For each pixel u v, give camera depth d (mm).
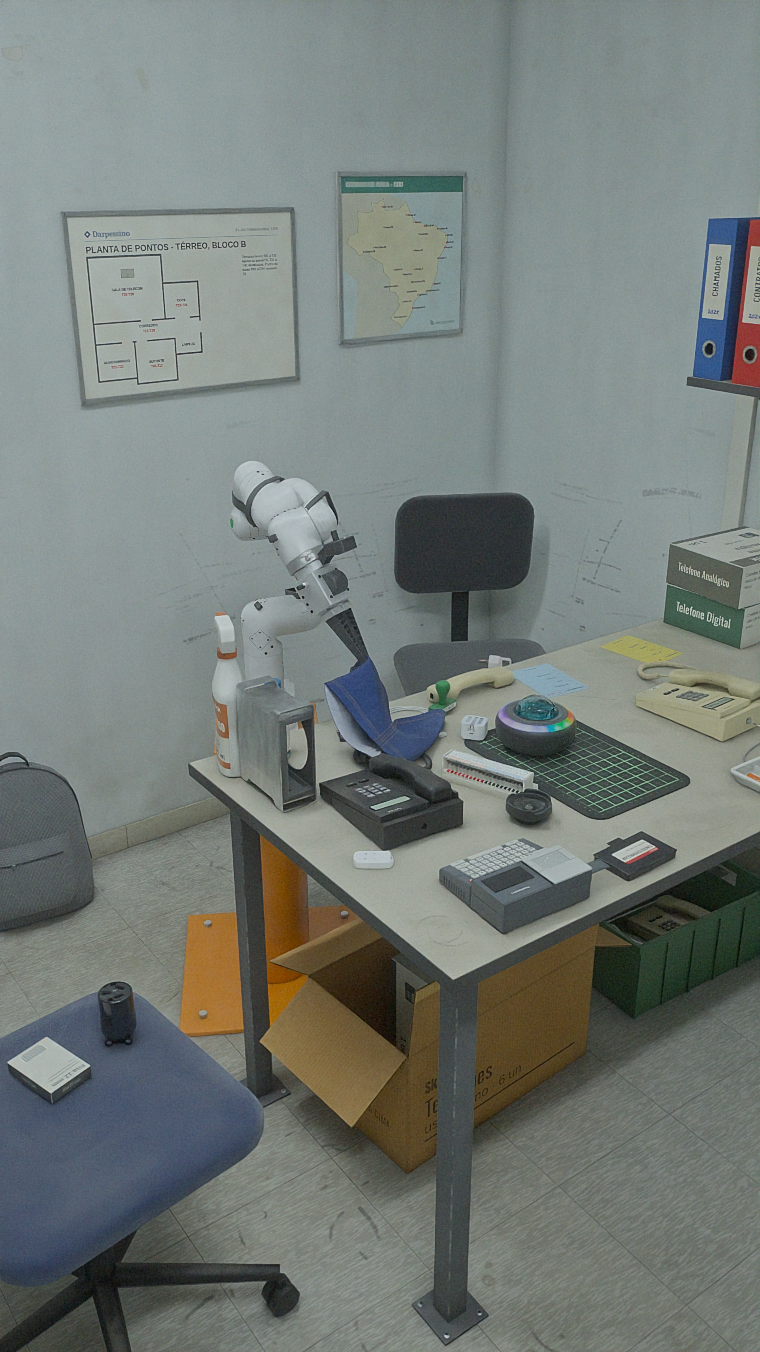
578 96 2937
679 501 2980
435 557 3289
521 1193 2097
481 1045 2163
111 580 2899
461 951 1554
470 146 3112
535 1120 2259
